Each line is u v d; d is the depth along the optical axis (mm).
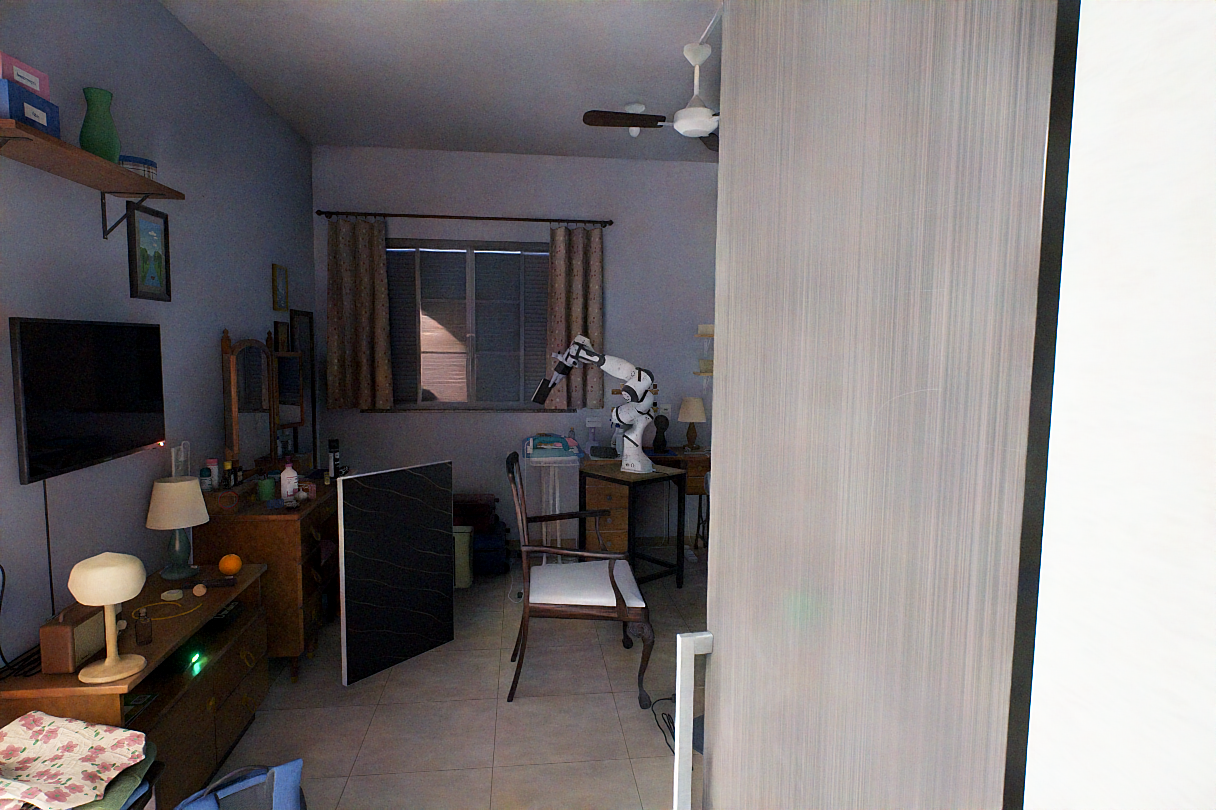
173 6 2767
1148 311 299
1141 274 302
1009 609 387
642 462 4205
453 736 2696
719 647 800
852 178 531
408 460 4976
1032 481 377
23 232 1985
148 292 2619
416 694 3013
